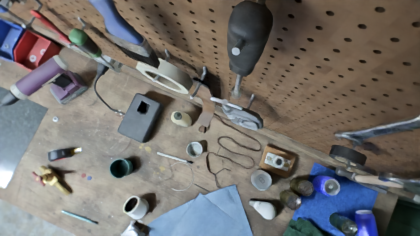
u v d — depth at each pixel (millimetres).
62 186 1124
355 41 244
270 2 243
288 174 1131
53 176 1118
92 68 1207
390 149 523
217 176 1149
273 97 529
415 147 450
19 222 2000
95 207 1136
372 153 616
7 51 1213
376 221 1126
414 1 177
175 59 579
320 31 252
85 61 1211
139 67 567
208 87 556
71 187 1146
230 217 1124
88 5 487
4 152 1162
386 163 651
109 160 1159
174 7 339
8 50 1214
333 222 1071
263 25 210
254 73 443
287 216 1129
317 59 306
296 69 356
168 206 1136
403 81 274
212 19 324
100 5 288
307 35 268
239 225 1120
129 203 1106
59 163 1158
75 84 1123
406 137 423
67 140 1170
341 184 1140
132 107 1125
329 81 348
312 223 1121
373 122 422
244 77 487
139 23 457
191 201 1134
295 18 250
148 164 1156
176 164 1156
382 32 218
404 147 475
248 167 1153
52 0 561
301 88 415
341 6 210
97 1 281
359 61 273
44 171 1125
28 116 1180
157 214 1132
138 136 1111
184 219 1123
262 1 221
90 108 1186
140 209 1069
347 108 412
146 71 594
